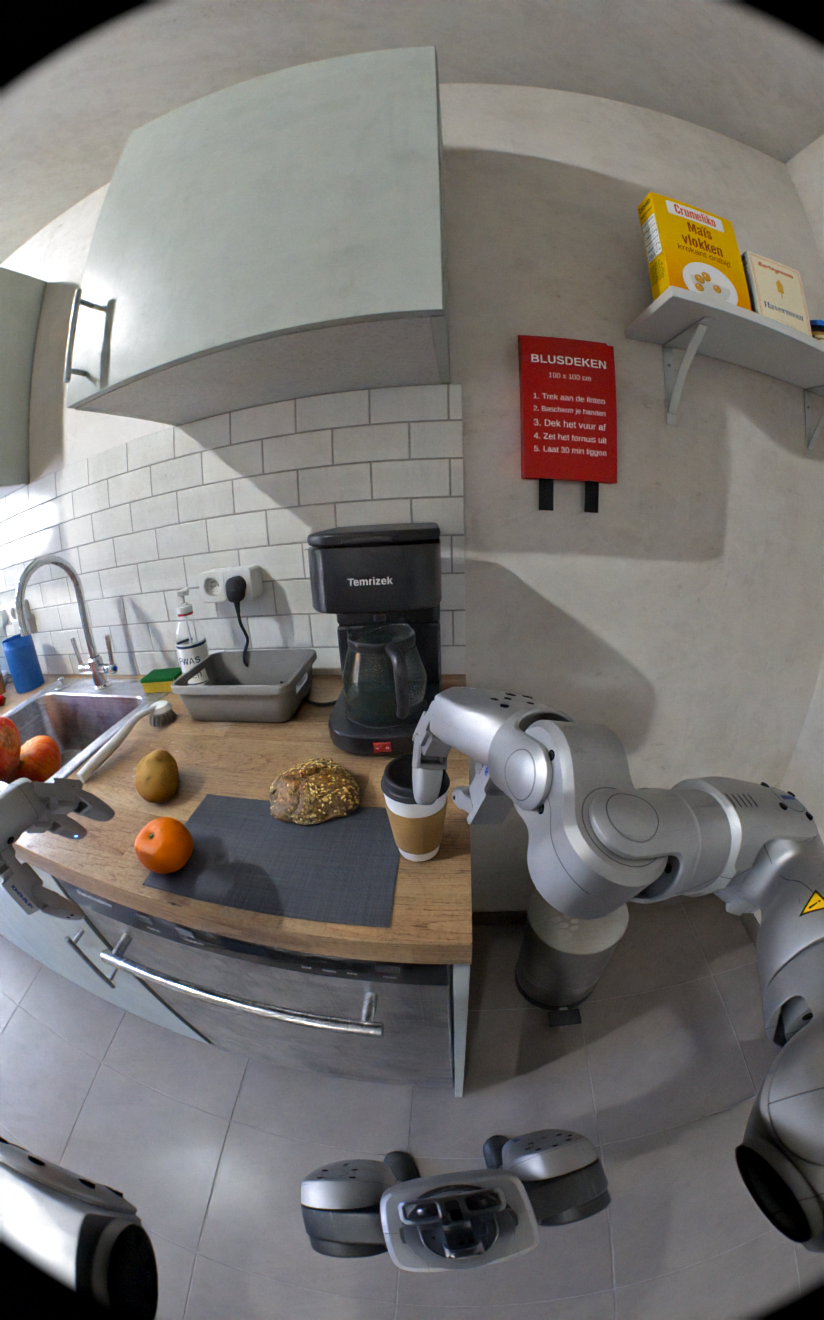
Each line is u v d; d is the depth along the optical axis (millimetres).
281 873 382
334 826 456
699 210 362
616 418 649
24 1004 565
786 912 127
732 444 676
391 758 594
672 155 366
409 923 334
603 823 155
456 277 584
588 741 192
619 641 851
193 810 465
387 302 363
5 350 458
